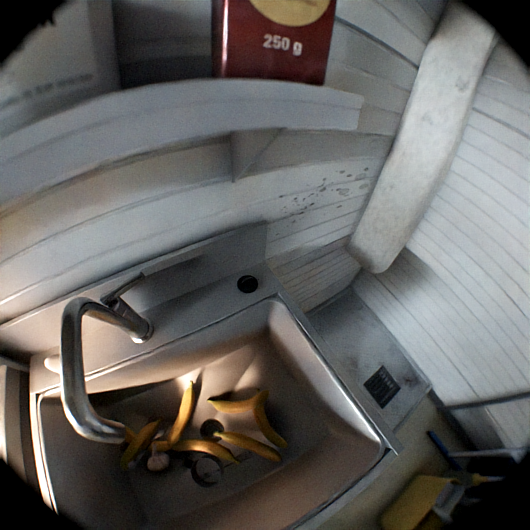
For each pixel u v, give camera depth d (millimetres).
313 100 108
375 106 306
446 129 303
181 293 384
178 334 334
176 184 247
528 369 367
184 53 135
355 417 267
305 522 141
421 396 838
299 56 100
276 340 524
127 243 267
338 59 205
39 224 162
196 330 345
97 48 54
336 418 345
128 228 249
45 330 234
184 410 399
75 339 126
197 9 104
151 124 76
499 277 479
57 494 105
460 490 324
